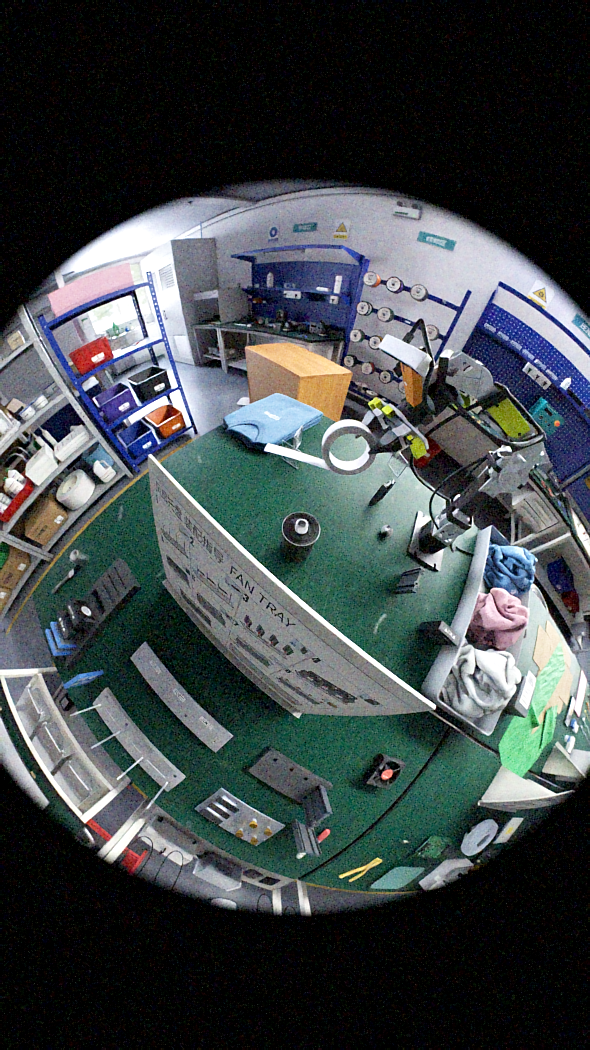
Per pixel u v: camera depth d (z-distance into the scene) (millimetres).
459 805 203
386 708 158
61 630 261
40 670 421
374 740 323
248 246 882
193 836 348
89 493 1193
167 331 2129
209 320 1876
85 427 998
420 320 134
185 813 190
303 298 1384
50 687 652
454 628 423
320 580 471
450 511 399
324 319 1524
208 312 1646
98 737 232
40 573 974
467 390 188
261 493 554
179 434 1587
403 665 402
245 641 271
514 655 368
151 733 276
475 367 155
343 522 542
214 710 327
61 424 984
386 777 263
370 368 1544
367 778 267
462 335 908
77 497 1088
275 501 547
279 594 162
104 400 997
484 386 166
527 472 206
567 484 966
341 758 303
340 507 561
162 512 242
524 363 677
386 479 633
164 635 378
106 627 356
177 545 257
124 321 1966
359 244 606
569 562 1267
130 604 391
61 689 566
